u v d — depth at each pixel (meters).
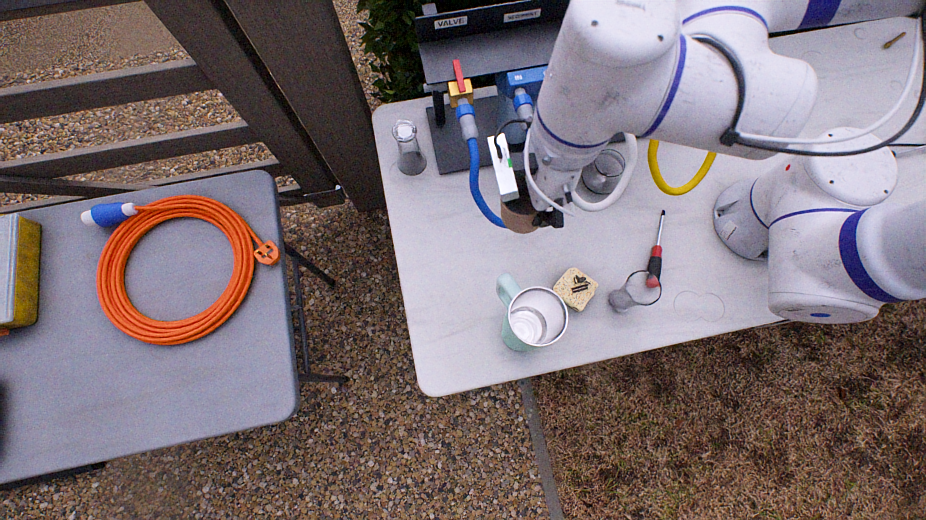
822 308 0.741
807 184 0.779
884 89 1.139
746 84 0.391
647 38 0.355
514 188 0.568
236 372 0.922
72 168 1.217
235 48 0.924
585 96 0.409
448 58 0.800
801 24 0.451
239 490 1.536
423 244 1.004
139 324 0.926
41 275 0.968
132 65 1.980
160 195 1.023
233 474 1.546
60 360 0.921
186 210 0.997
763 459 1.593
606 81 0.384
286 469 1.556
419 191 1.038
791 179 0.811
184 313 0.952
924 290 0.645
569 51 0.385
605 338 0.956
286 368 0.926
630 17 0.361
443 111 1.030
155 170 1.845
